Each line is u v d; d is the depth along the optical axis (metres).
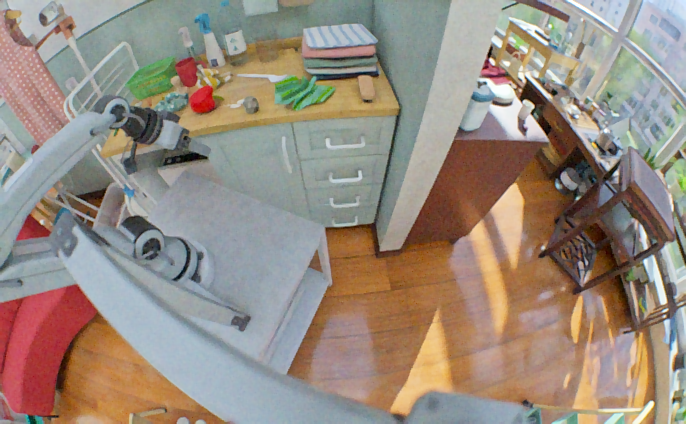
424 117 0.538
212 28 0.786
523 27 1.619
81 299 0.833
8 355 0.410
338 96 0.708
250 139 0.737
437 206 0.936
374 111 0.682
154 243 0.419
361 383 0.974
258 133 0.721
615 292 1.049
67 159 0.216
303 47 0.711
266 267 0.626
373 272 1.260
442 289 1.198
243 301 0.577
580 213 1.328
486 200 0.935
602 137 1.070
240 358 0.094
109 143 0.662
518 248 1.295
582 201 1.107
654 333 0.743
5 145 1.026
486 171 0.762
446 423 0.072
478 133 0.627
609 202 0.716
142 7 0.607
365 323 1.125
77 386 0.772
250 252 0.647
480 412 0.073
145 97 0.788
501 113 0.686
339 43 0.700
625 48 0.966
